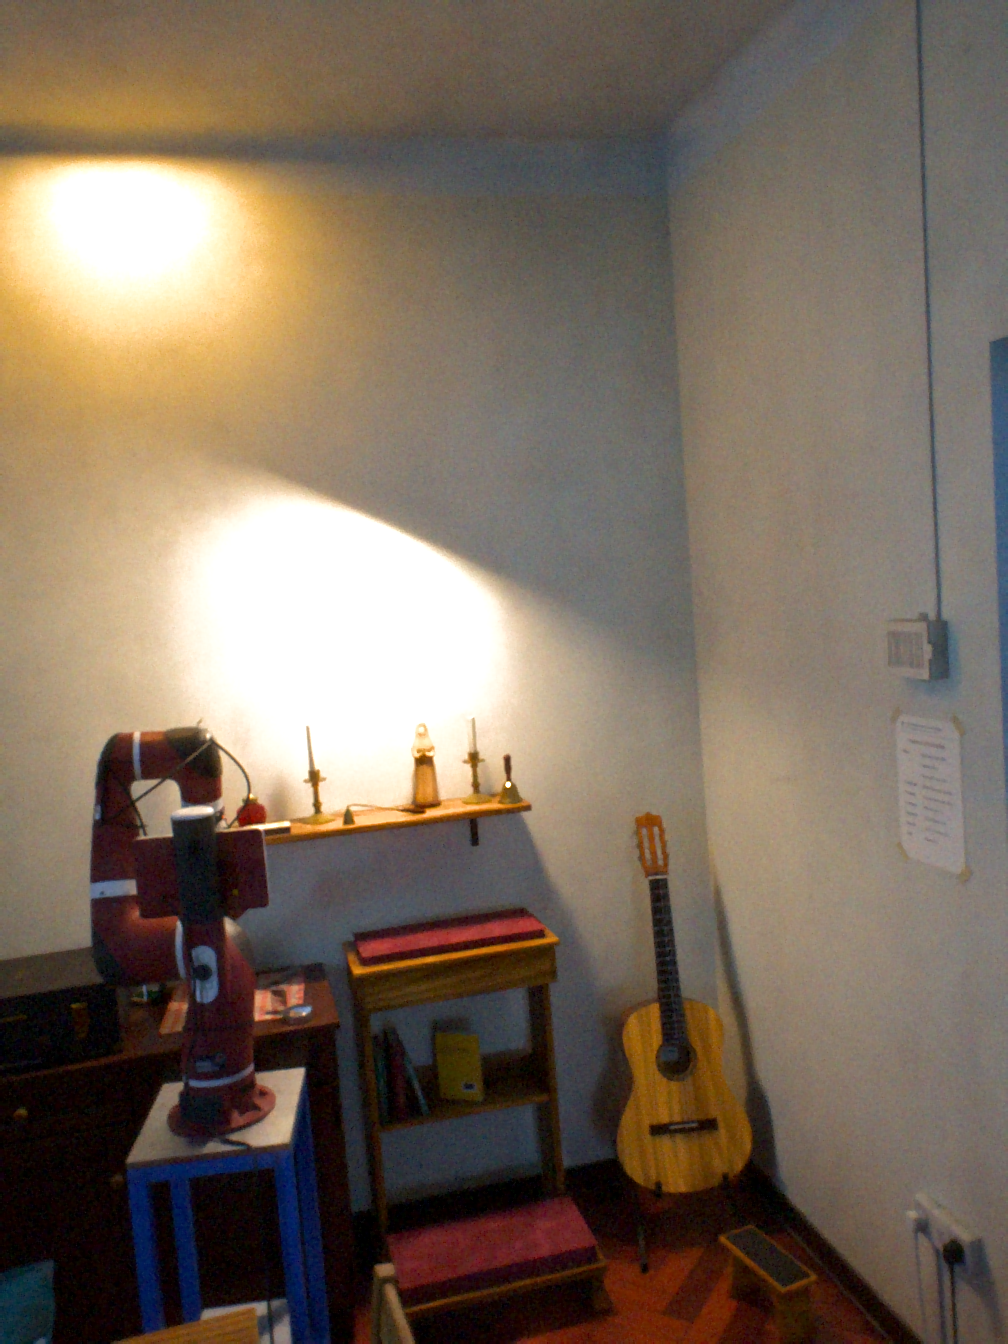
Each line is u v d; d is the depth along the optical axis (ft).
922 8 6.868
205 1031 7.299
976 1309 7.643
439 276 10.103
